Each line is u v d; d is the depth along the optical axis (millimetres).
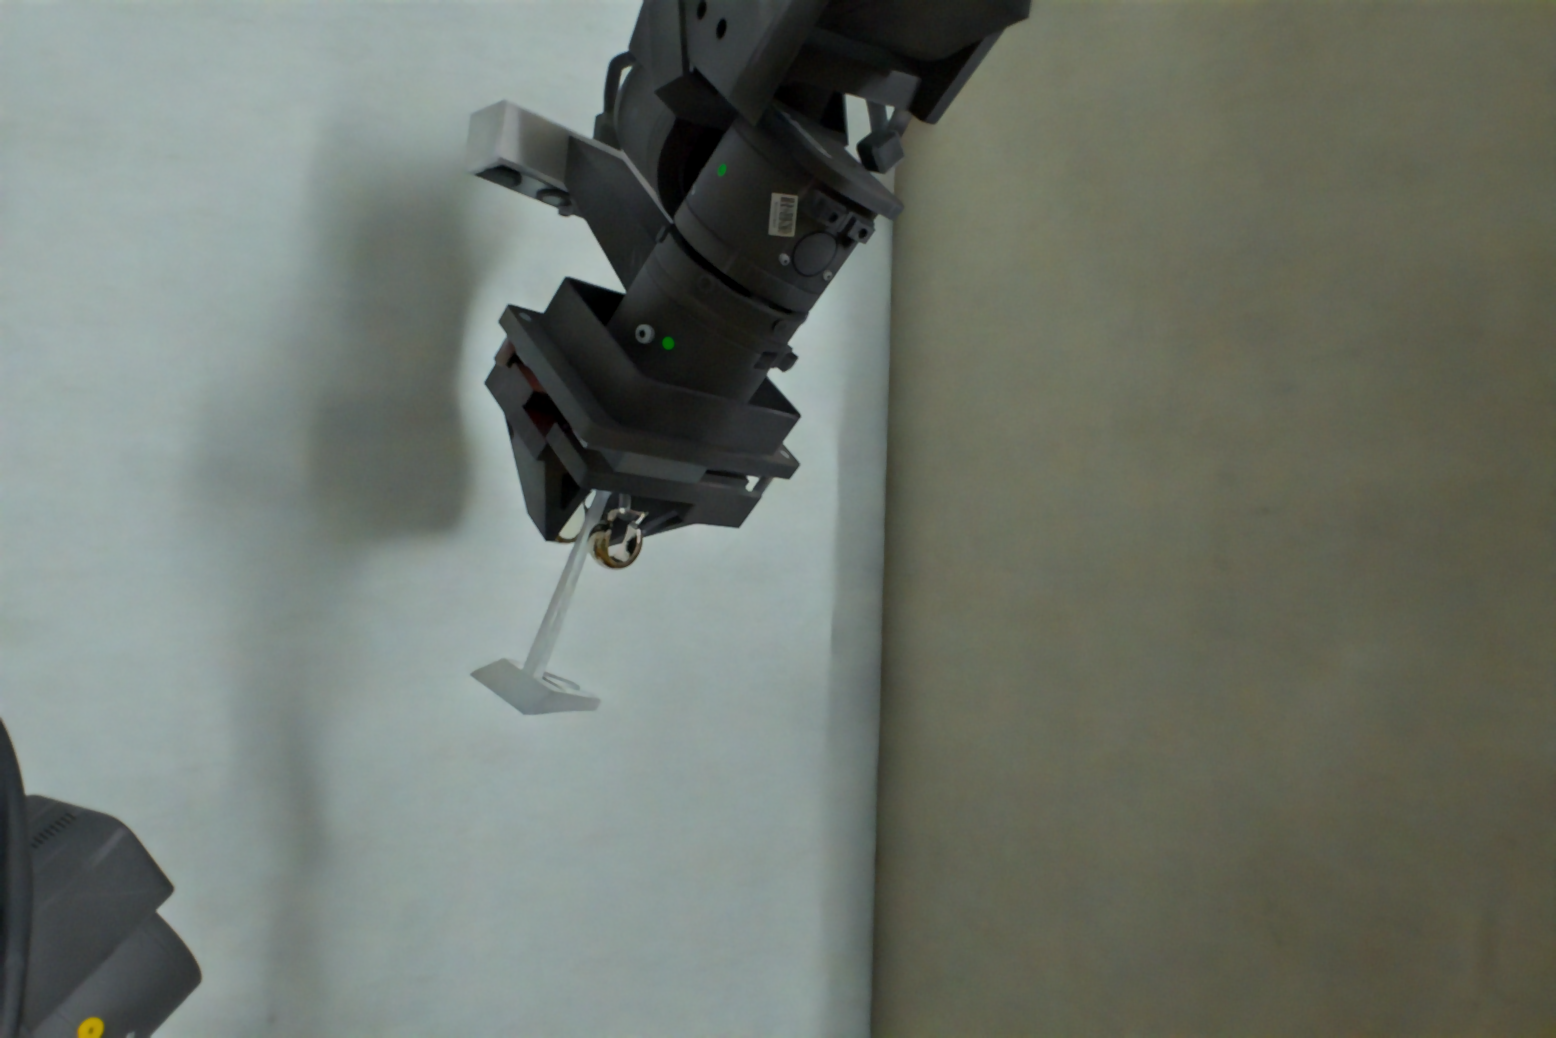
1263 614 587
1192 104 622
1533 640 487
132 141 552
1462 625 510
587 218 463
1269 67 586
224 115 574
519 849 674
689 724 736
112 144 547
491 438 657
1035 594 708
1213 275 611
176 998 356
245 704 588
